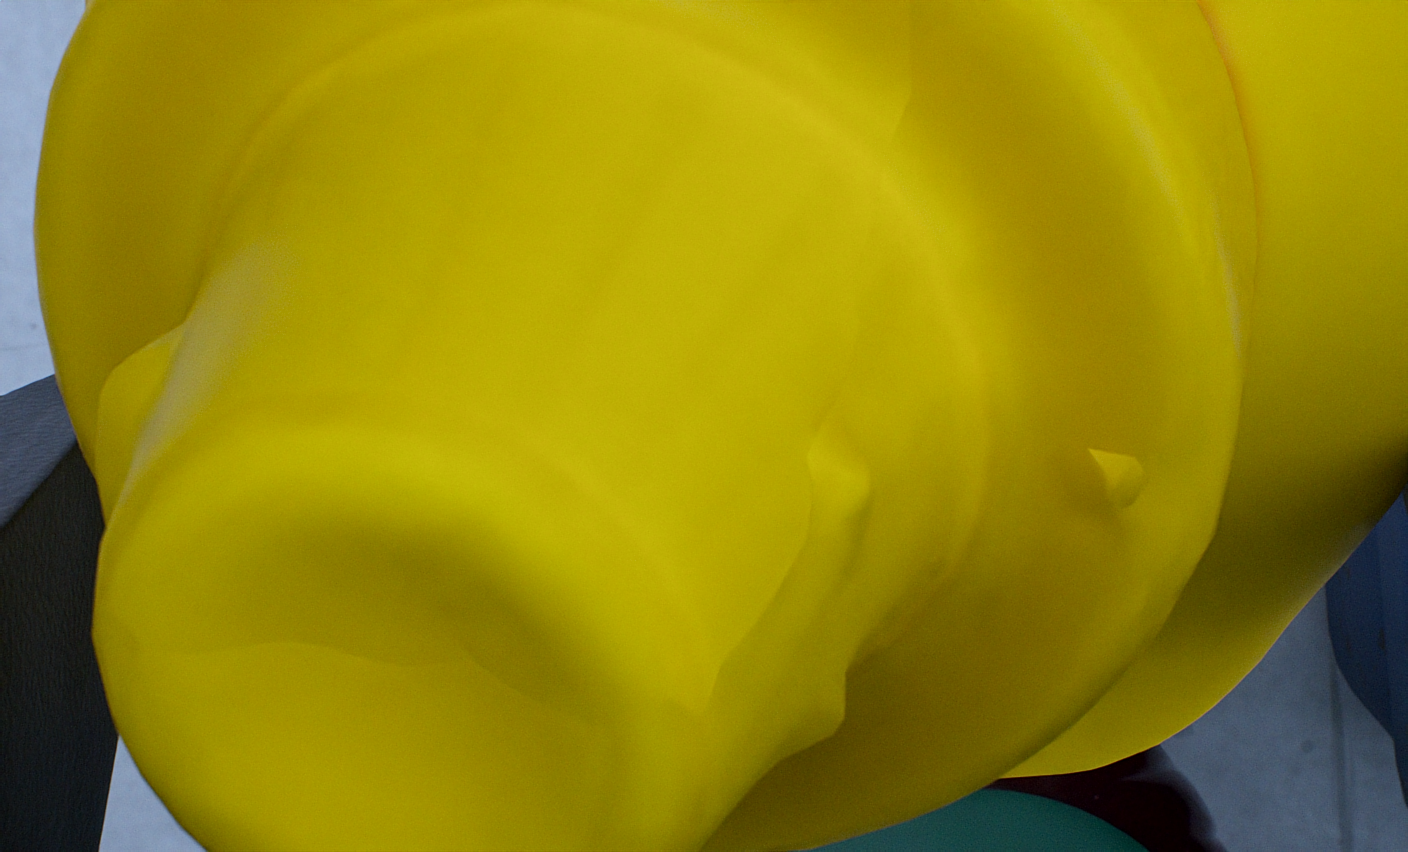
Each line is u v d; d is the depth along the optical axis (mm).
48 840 115
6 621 110
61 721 118
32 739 113
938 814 324
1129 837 333
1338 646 371
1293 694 382
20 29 352
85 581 122
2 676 109
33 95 354
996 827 320
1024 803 328
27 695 112
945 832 319
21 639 112
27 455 119
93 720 123
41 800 114
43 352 361
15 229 357
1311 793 385
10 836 110
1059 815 327
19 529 112
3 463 118
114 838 376
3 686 109
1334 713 383
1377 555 345
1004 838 317
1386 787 386
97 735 124
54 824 116
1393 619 326
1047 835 320
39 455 119
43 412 126
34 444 121
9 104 354
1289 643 380
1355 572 356
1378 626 349
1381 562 327
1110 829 331
